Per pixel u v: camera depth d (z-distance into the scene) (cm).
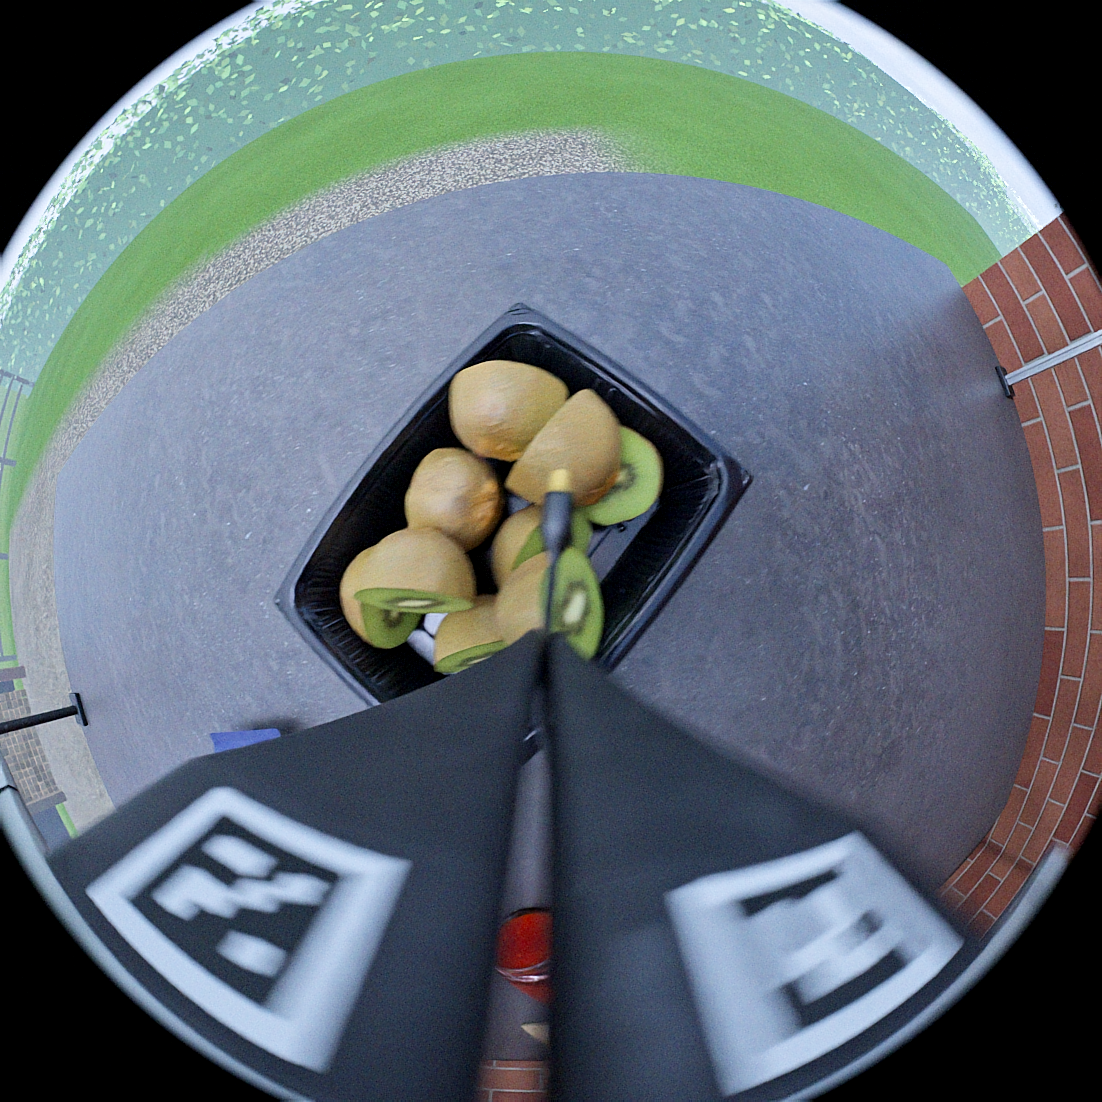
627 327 23.0
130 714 21.0
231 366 23.3
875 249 24.5
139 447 23.0
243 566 22.1
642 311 23.1
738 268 23.6
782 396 22.7
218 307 23.9
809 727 21.2
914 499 22.2
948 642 21.3
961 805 19.3
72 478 23.1
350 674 16.3
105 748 20.4
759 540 22.1
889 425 22.7
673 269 23.4
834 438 22.5
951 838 18.7
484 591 21.9
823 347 23.1
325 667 21.6
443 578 14.2
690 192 24.3
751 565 22.0
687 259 23.6
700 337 23.0
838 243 24.3
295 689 21.5
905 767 20.5
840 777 20.7
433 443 19.3
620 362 22.8
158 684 21.4
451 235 23.8
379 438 22.6
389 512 19.7
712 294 23.3
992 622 21.2
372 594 14.6
